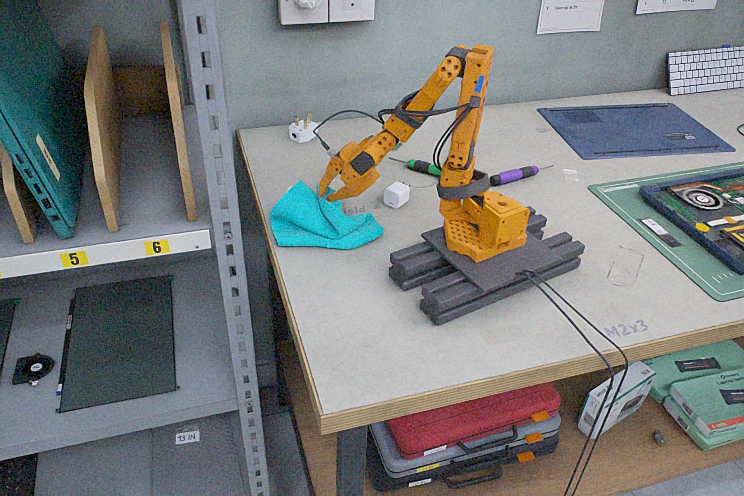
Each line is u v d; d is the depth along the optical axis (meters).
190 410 1.005
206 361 1.083
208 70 0.685
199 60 0.676
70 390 1.016
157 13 1.023
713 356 1.425
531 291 0.826
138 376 1.046
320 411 0.654
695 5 1.335
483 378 0.700
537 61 1.301
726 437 1.243
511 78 1.307
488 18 1.209
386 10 1.137
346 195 0.887
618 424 1.292
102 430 0.971
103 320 1.150
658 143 1.192
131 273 1.266
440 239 0.833
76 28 0.999
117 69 1.026
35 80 0.794
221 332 1.141
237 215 0.808
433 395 0.683
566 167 1.107
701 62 1.410
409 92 1.253
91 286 1.224
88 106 0.758
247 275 1.405
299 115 1.209
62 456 1.311
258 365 1.584
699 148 1.182
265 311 1.486
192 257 1.330
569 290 0.831
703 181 1.052
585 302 0.812
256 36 1.094
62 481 1.265
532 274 0.827
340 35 1.139
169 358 1.081
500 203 0.787
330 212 0.878
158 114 1.076
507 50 1.264
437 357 0.722
